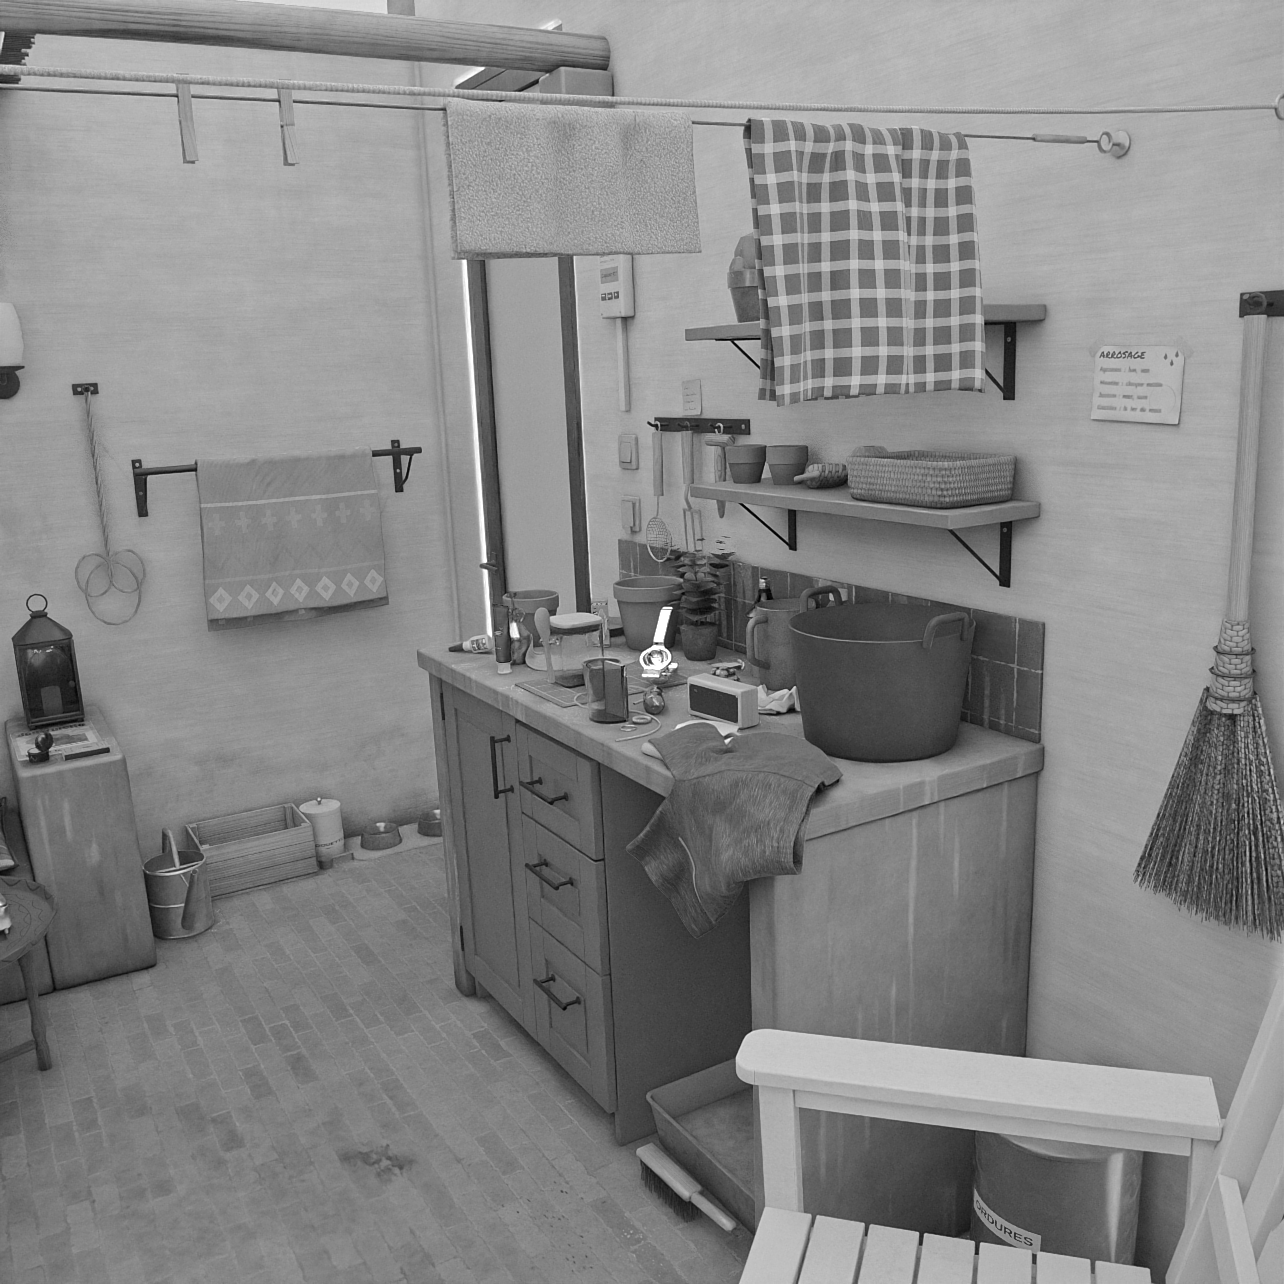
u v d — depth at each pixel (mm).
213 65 3376
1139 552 1705
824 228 1400
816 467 2148
